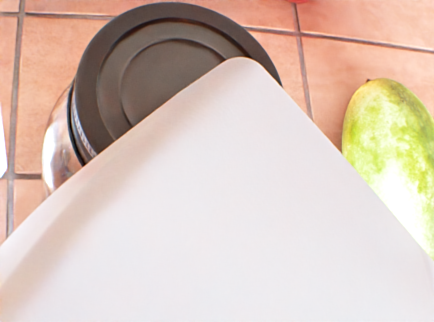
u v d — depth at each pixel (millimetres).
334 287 75
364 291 81
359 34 469
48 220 57
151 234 58
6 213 352
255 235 69
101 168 61
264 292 65
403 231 109
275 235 71
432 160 380
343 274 79
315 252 76
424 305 95
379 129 379
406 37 483
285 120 93
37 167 366
